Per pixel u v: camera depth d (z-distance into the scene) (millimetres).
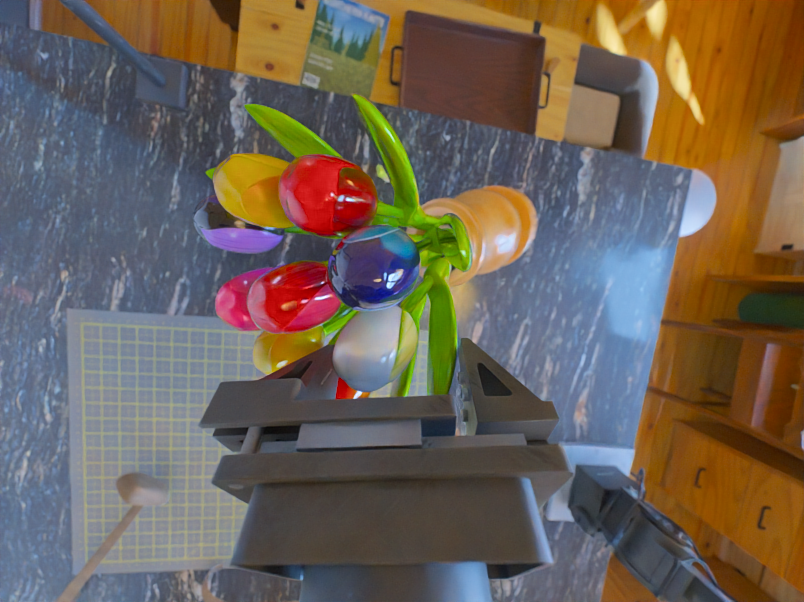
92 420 461
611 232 540
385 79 880
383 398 99
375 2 855
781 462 1346
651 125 1499
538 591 605
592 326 556
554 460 81
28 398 450
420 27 870
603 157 523
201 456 488
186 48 1211
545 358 551
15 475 459
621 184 532
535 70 921
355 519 78
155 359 463
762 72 1544
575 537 602
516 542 72
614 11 1413
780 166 1603
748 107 1555
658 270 560
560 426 570
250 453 94
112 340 453
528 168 508
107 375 457
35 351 444
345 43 852
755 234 1644
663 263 560
